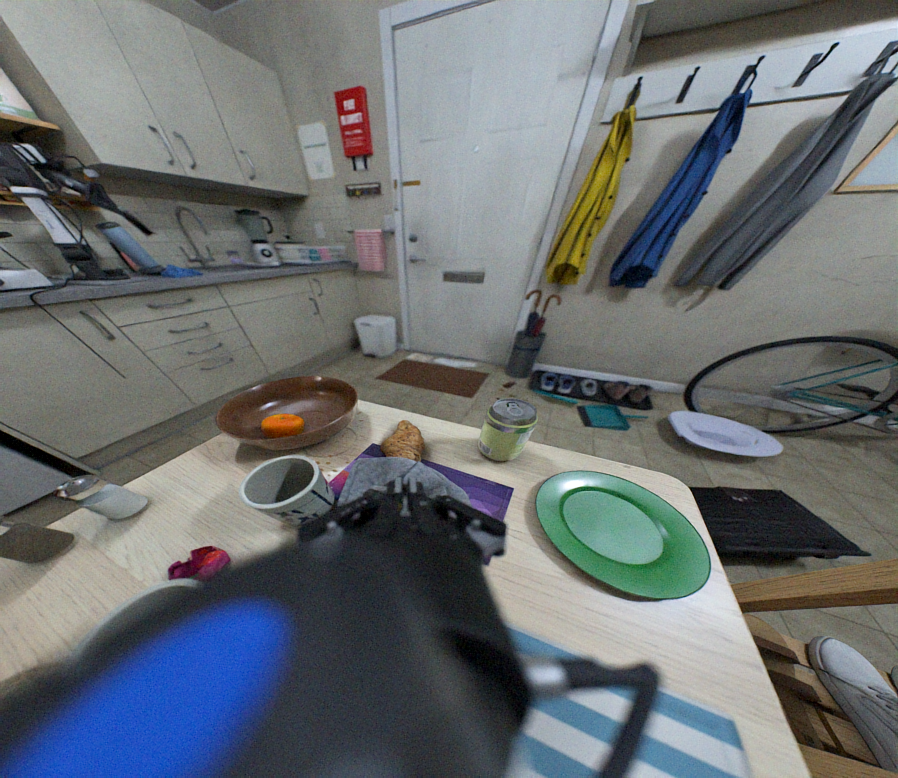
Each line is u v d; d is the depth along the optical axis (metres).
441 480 0.302
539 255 1.525
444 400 1.707
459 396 1.750
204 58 1.158
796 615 0.729
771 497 0.882
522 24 1.019
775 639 0.535
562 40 1.010
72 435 1.043
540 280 1.625
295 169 1.653
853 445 1.333
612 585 0.242
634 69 0.995
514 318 1.859
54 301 0.871
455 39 1.104
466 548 0.136
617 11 0.922
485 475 0.371
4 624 0.227
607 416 1.547
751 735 0.176
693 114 1.015
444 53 1.141
